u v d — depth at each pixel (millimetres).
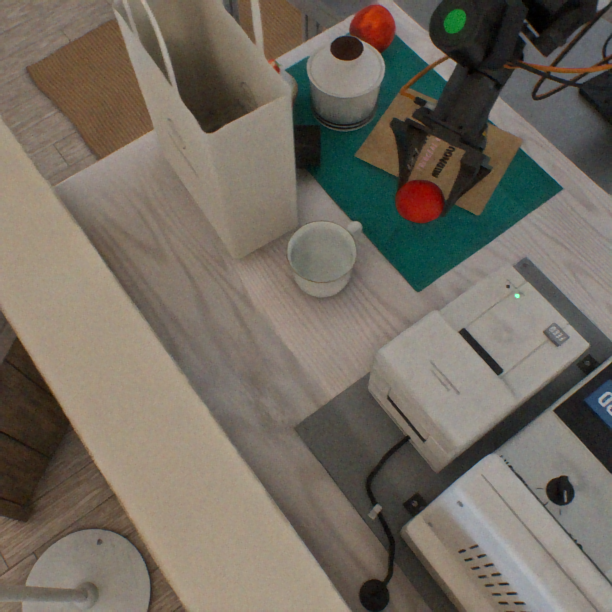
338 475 738
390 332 809
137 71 762
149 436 570
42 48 2229
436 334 666
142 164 914
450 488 517
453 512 542
